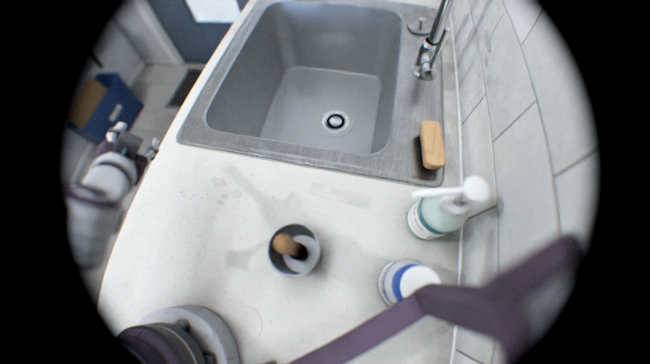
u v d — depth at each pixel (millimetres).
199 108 505
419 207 324
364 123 776
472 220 355
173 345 235
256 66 676
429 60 452
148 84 1791
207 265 374
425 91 504
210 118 519
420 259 369
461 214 275
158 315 301
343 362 199
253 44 637
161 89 1757
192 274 368
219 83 534
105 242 131
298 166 442
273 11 688
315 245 382
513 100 292
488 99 363
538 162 230
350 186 423
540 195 219
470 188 233
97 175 181
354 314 341
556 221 191
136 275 367
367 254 375
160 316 300
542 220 210
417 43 569
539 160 229
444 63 542
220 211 411
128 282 362
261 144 461
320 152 450
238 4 1305
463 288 159
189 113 498
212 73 545
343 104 811
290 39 789
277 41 769
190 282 363
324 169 437
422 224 324
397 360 312
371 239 385
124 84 1462
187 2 1341
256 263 374
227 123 588
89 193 123
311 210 407
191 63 1846
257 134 751
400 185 421
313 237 362
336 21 702
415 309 216
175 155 461
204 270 371
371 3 646
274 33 739
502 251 266
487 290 80
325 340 327
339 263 371
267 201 416
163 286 360
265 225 399
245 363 315
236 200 419
